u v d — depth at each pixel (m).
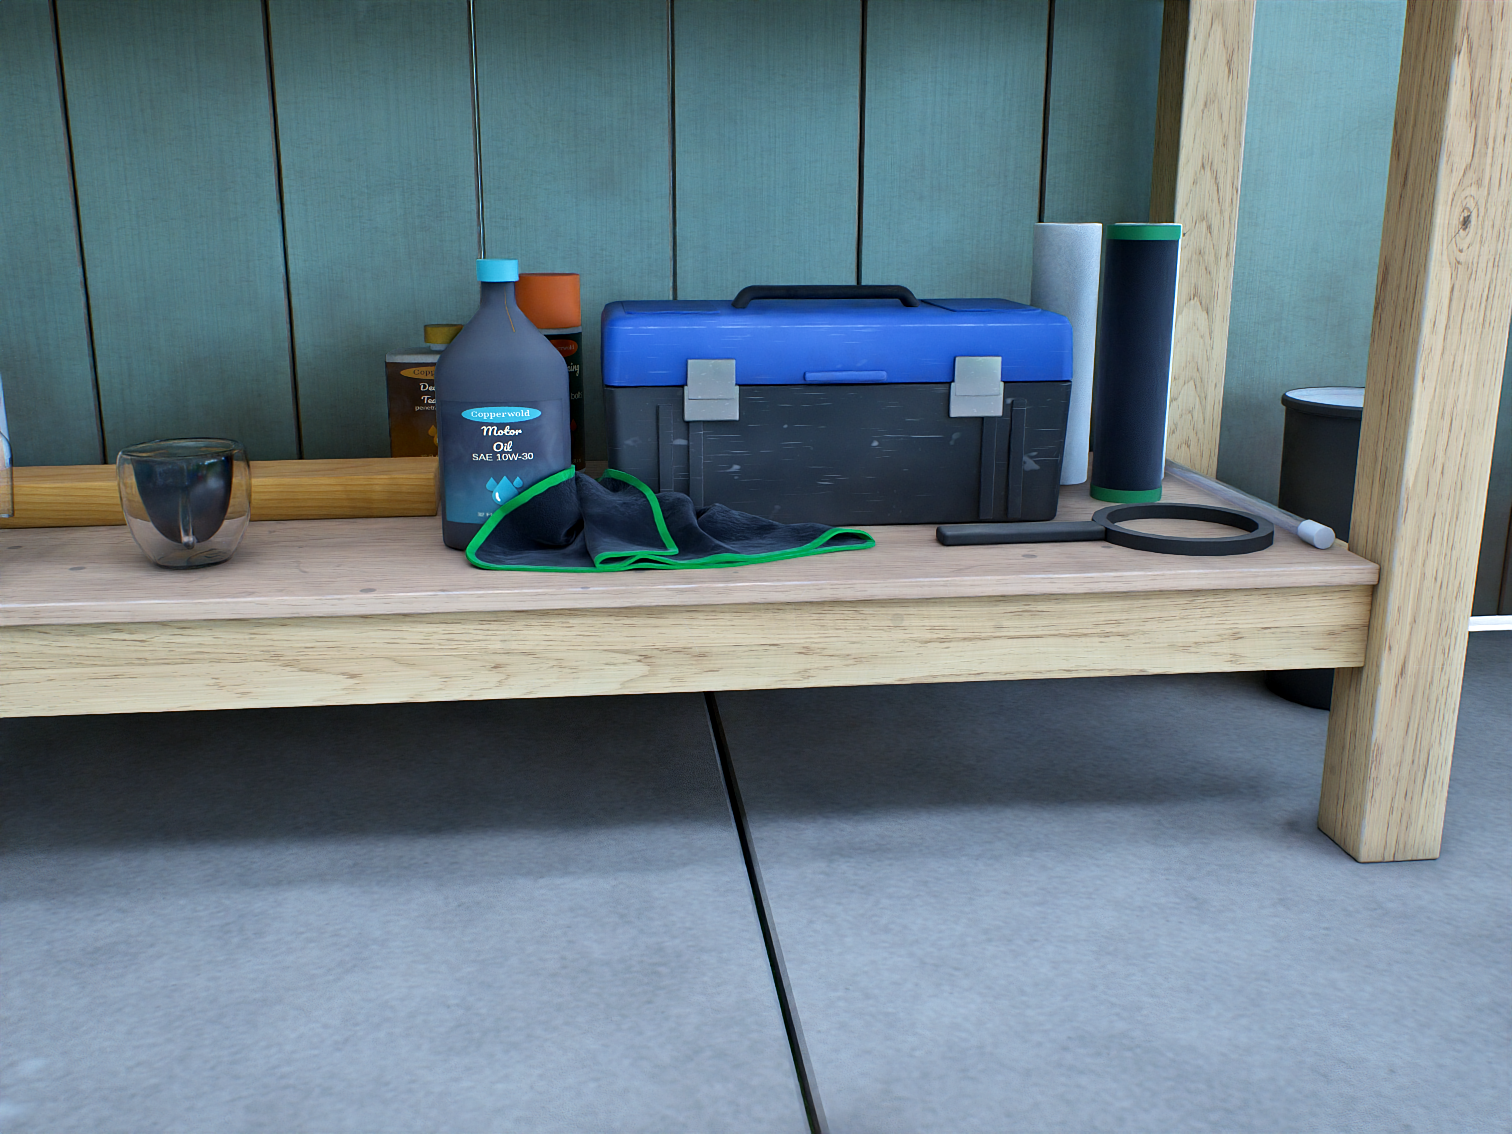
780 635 1.075
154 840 1.195
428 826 1.222
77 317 1.485
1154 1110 0.847
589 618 1.054
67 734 1.426
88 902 1.091
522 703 1.516
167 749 1.389
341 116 1.467
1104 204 1.582
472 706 1.507
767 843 1.192
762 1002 0.959
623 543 1.121
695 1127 0.831
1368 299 1.646
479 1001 0.959
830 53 1.508
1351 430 1.425
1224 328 1.521
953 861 1.161
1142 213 1.590
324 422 1.541
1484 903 1.095
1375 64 1.579
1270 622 1.121
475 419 1.110
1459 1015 0.946
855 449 1.212
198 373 1.513
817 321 1.184
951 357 1.200
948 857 1.168
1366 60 1.577
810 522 1.226
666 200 1.526
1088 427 1.413
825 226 1.552
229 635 1.026
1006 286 1.592
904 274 1.575
